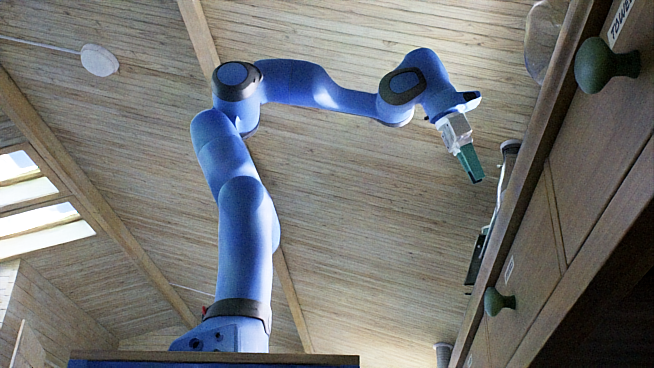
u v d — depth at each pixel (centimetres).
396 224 397.4
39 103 409.4
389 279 478.0
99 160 457.7
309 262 500.7
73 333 665.4
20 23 336.0
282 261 501.1
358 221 410.5
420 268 442.6
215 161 139.7
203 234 521.7
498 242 95.1
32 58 363.3
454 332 530.9
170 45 310.1
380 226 406.5
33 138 421.2
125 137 412.4
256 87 148.9
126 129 402.2
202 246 547.9
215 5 274.6
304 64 155.0
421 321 534.0
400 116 159.5
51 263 591.0
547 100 66.3
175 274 645.7
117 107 381.2
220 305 122.5
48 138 435.3
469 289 446.4
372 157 338.9
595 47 47.1
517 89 260.4
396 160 333.9
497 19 232.7
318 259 489.3
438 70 154.4
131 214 534.6
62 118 417.7
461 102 152.4
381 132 316.2
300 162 368.1
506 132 286.0
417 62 155.4
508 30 235.5
